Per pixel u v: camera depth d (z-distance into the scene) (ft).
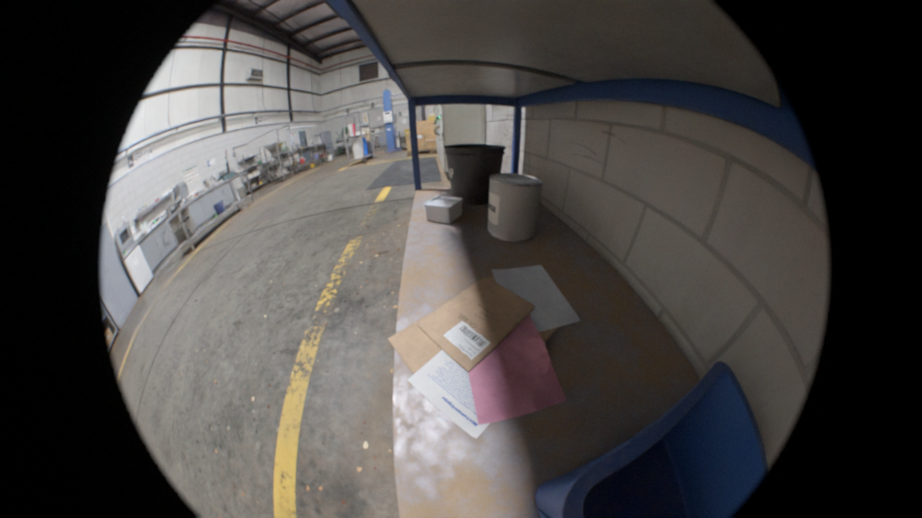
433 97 2.866
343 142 34.828
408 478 0.599
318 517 0.477
